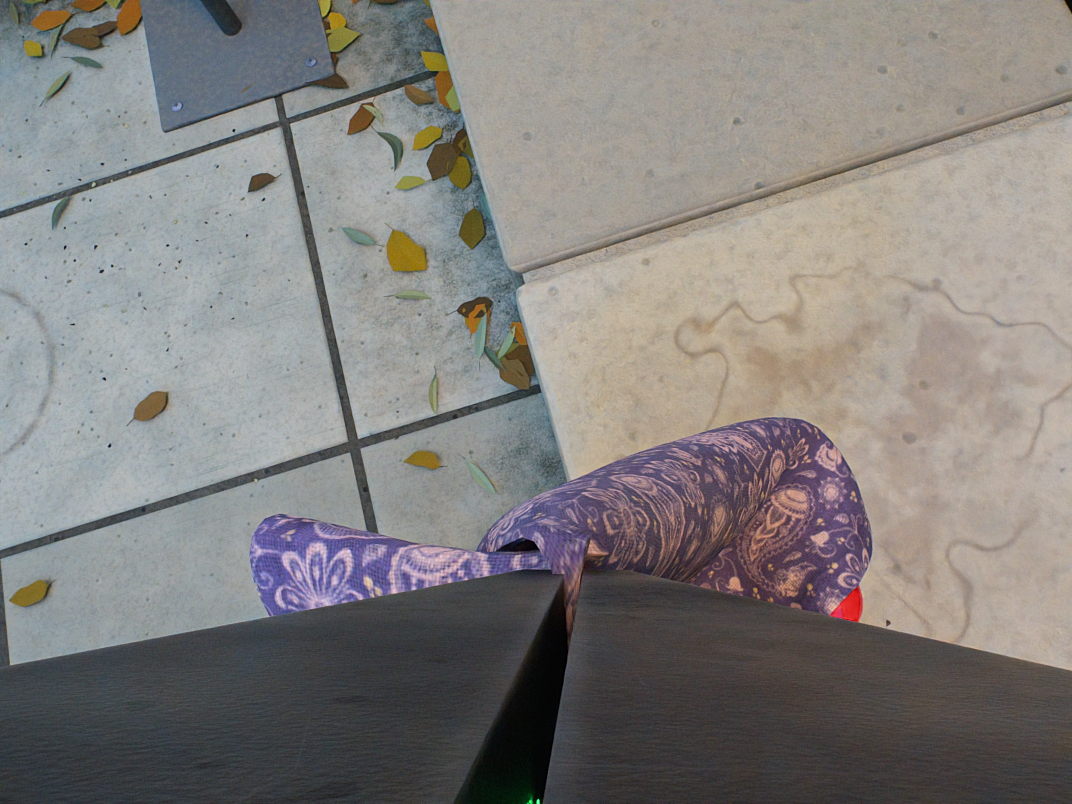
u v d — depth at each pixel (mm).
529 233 394
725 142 392
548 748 61
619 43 412
